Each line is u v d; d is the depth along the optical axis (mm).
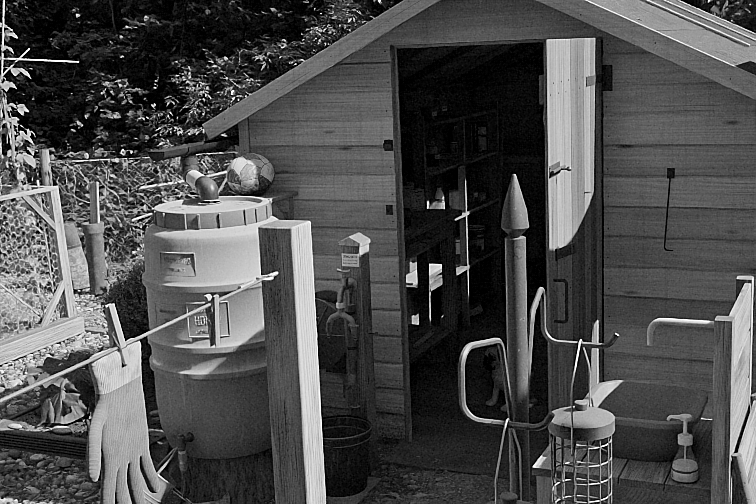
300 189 4813
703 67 3894
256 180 4650
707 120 4037
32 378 5131
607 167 4226
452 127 7163
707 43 4558
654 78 4088
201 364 4052
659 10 5367
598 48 4086
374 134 4610
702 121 4046
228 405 4087
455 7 4357
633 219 4224
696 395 2628
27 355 6622
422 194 5907
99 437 1215
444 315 5976
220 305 4010
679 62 3925
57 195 6838
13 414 5566
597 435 1308
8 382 6102
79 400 5127
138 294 5526
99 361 1223
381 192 4651
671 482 2371
